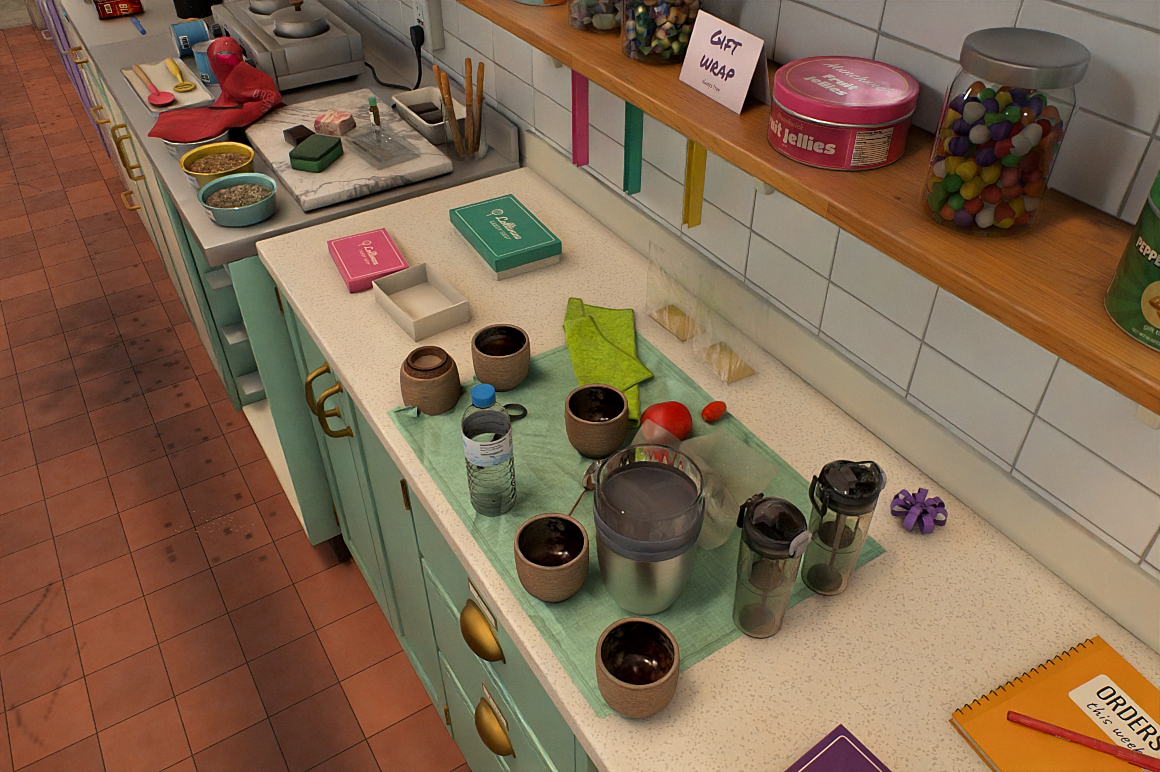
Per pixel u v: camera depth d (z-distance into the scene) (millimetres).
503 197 1596
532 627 950
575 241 1560
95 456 2440
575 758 980
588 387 1147
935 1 893
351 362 1300
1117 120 781
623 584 912
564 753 1007
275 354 1736
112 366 2744
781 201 1190
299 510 2122
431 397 1187
